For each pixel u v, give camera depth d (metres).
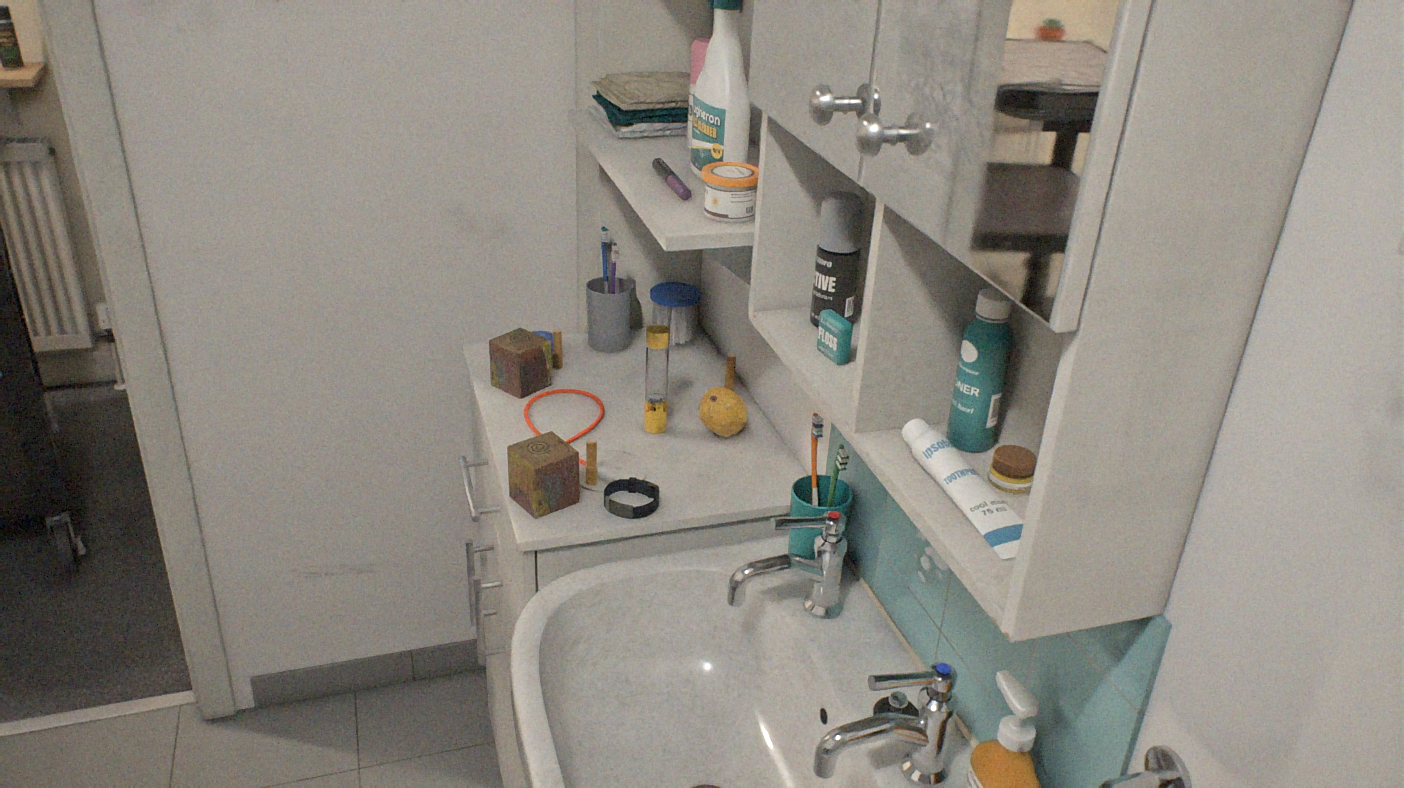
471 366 1.766
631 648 1.394
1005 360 0.988
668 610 1.401
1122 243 0.681
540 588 1.418
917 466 1.005
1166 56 0.629
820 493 1.406
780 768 1.287
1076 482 0.766
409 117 1.827
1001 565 0.881
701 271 1.920
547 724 1.151
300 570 2.158
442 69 1.808
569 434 1.598
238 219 1.820
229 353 1.918
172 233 1.799
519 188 1.938
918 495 0.963
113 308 1.825
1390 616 0.671
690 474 1.521
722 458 1.562
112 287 1.795
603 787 1.258
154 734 2.197
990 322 0.977
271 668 2.242
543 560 1.399
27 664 2.348
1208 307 0.727
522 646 1.248
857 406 1.037
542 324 2.072
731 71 1.349
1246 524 0.773
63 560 2.549
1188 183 0.675
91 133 1.684
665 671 1.399
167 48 1.675
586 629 1.360
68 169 3.124
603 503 1.449
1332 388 0.693
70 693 2.282
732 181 1.267
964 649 1.154
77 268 3.191
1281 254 0.720
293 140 1.789
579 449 1.563
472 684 2.356
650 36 1.705
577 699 1.340
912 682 1.045
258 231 1.838
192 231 1.807
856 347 1.216
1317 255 0.693
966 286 1.011
